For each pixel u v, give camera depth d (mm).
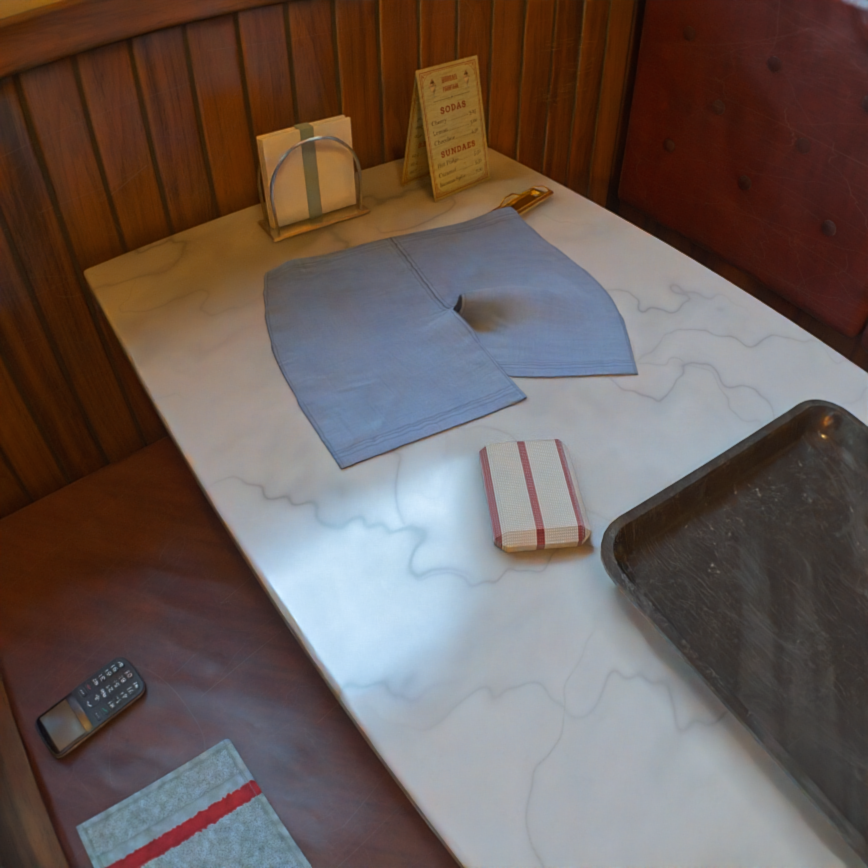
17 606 751
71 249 754
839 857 334
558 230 806
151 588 779
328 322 673
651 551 489
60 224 726
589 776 381
